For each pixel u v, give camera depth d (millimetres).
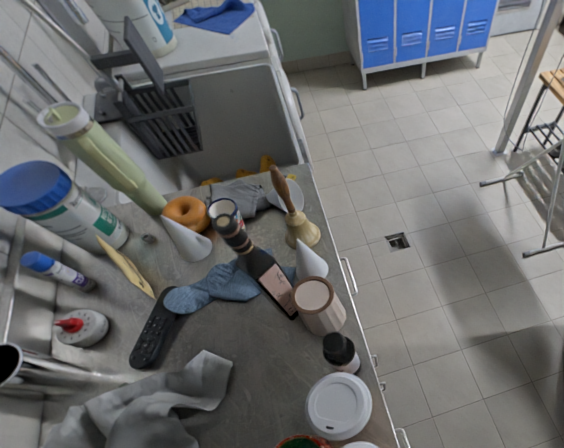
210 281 524
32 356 385
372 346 1434
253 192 592
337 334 336
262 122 959
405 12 1870
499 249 1665
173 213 543
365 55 2012
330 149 1976
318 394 328
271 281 386
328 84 2258
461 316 1500
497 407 1326
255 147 1021
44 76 604
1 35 591
